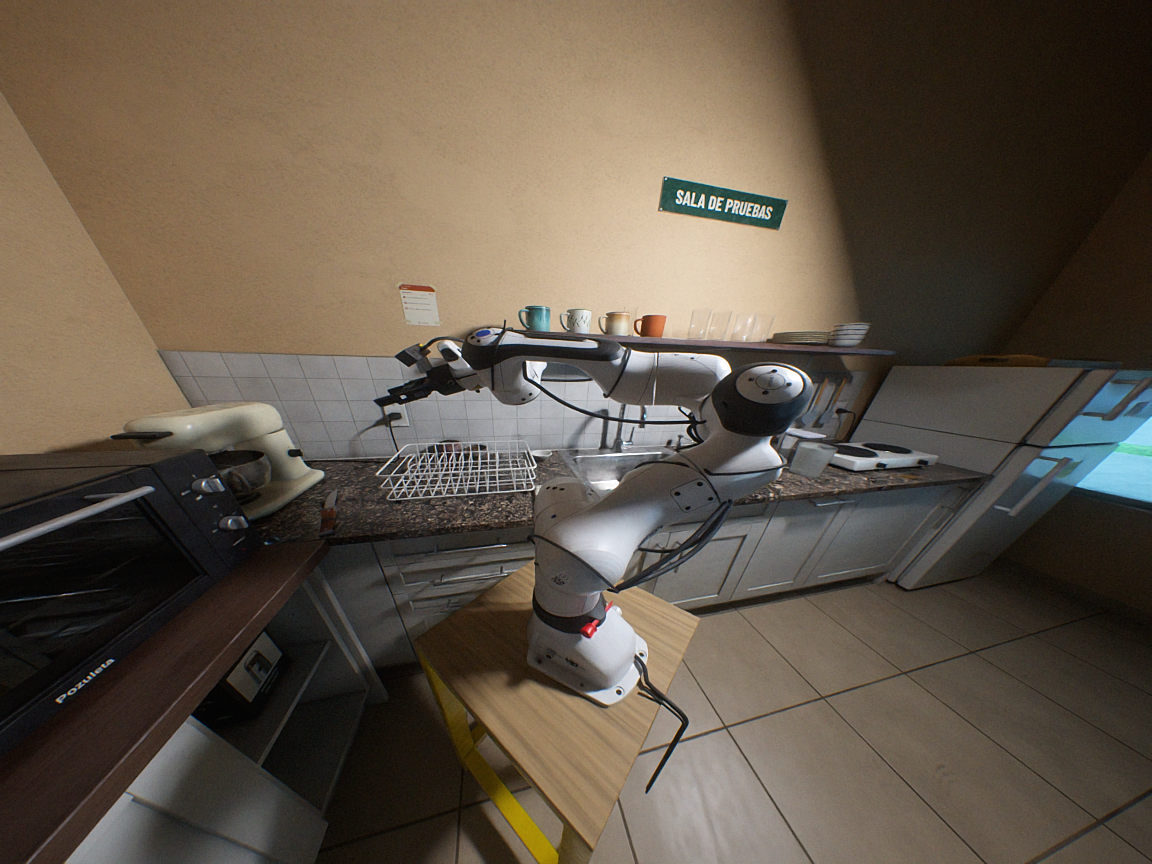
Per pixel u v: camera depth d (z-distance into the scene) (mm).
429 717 927
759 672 1094
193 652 390
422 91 742
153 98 661
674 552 330
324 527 669
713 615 1339
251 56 663
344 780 784
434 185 831
